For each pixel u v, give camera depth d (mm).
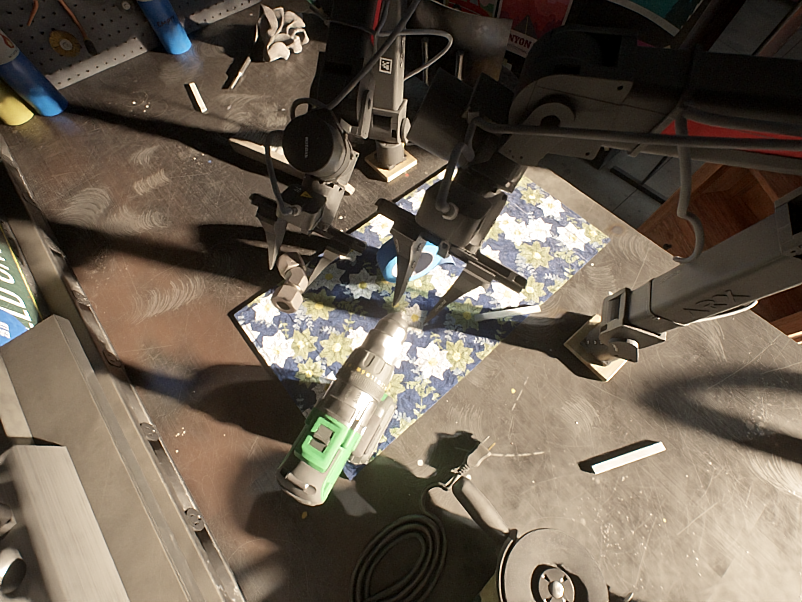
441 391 570
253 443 546
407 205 735
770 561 471
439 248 336
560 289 650
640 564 472
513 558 399
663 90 215
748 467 519
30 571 228
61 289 610
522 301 636
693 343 601
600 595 384
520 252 680
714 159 238
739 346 597
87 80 941
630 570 469
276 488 518
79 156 819
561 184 757
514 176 309
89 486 288
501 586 402
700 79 214
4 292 524
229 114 872
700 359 589
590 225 705
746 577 464
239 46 994
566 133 235
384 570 474
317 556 482
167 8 901
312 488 322
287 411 565
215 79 933
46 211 751
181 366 600
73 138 846
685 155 225
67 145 836
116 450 300
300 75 933
